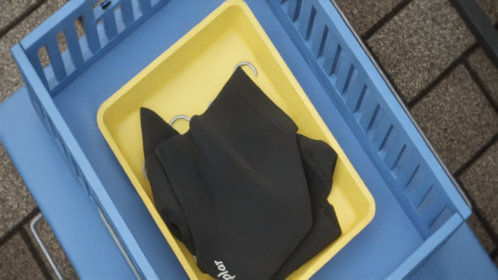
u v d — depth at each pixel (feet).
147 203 3.759
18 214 4.450
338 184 3.945
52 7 4.680
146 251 3.883
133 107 3.982
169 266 3.873
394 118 3.541
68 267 4.402
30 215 4.460
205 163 3.922
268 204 3.830
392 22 4.722
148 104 4.008
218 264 3.760
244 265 3.779
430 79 4.662
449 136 4.603
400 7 4.751
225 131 3.956
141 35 4.086
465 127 4.616
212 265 3.757
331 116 4.035
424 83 4.656
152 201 3.904
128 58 4.062
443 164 4.105
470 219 4.515
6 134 4.019
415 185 4.029
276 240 3.816
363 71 3.574
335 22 3.594
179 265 3.875
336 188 3.953
